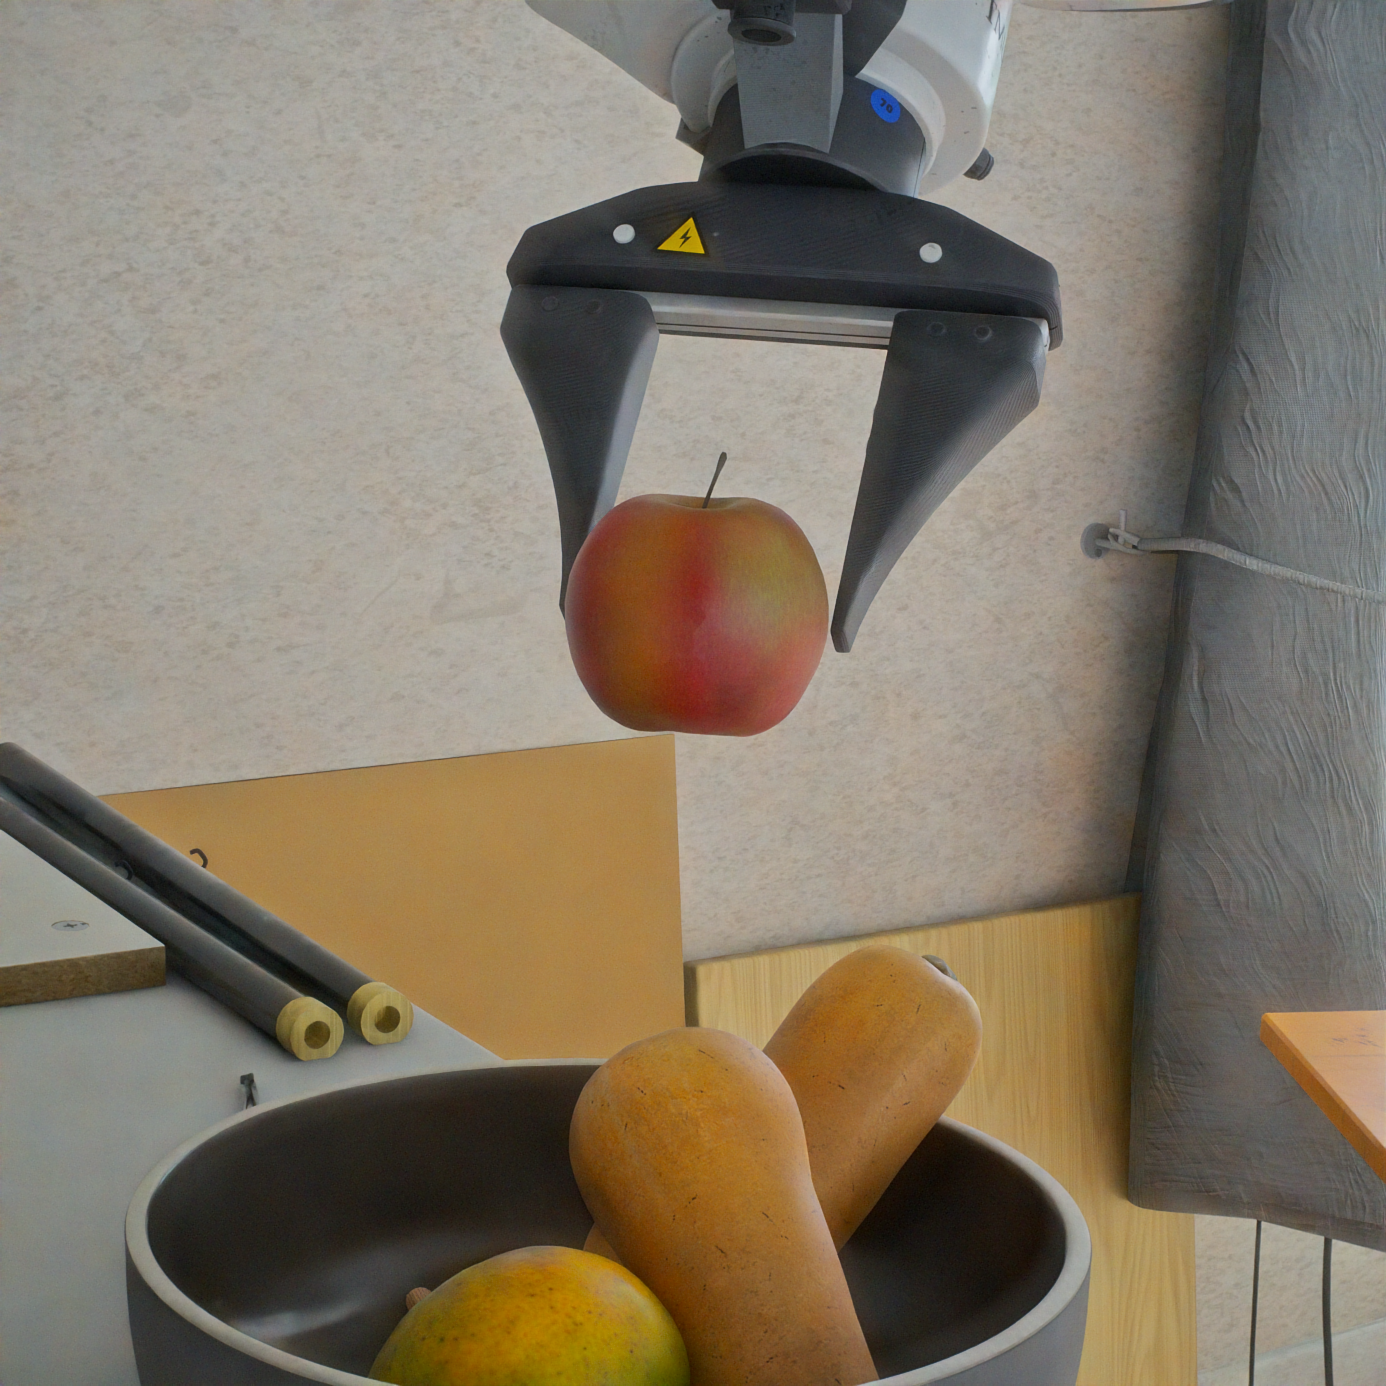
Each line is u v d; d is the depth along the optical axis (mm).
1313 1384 2331
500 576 1841
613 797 1904
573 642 765
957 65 833
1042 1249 808
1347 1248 2342
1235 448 1966
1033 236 2001
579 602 758
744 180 830
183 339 1706
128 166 1669
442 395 1798
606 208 834
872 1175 826
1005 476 2025
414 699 1826
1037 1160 2090
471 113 1773
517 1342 690
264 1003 1121
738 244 819
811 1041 834
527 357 819
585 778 1892
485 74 1773
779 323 822
